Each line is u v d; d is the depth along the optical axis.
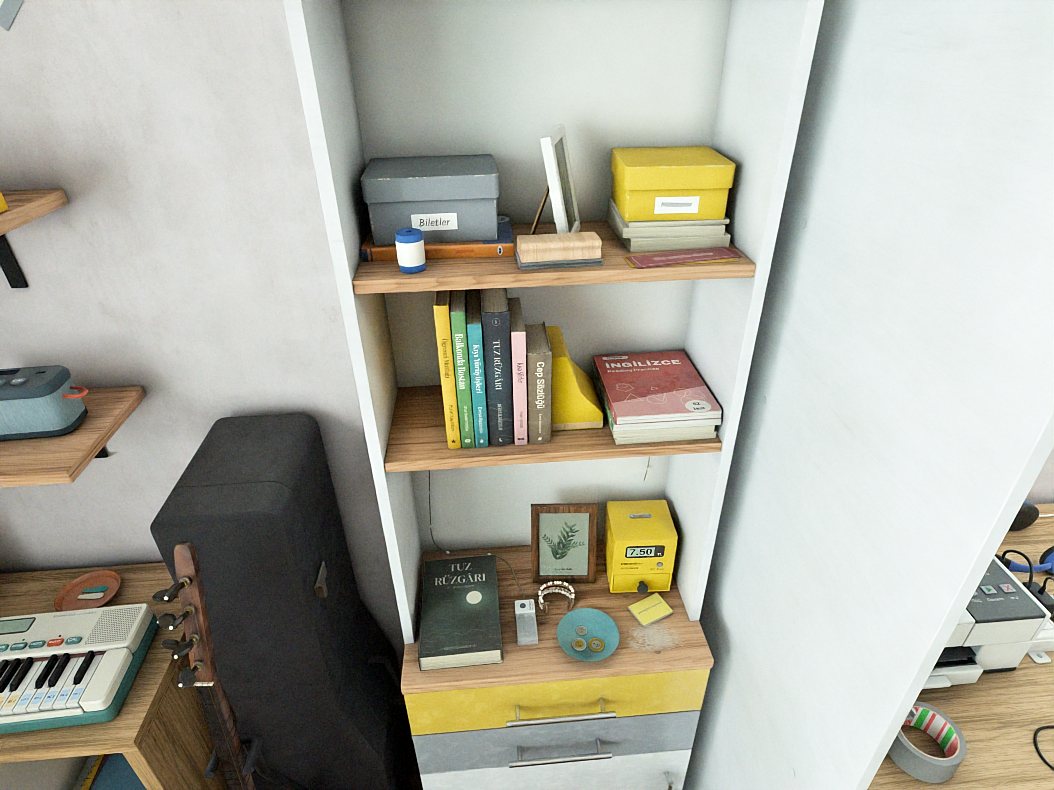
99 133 0.881
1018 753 0.957
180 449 1.174
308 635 1.045
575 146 0.926
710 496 1.032
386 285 0.781
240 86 0.866
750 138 0.807
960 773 0.933
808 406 0.843
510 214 0.971
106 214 0.940
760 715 1.060
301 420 1.104
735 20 0.833
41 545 1.268
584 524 1.217
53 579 1.262
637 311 1.079
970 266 0.549
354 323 0.801
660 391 0.994
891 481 0.675
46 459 0.913
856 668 0.762
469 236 0.841
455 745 1.187
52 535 1.257
